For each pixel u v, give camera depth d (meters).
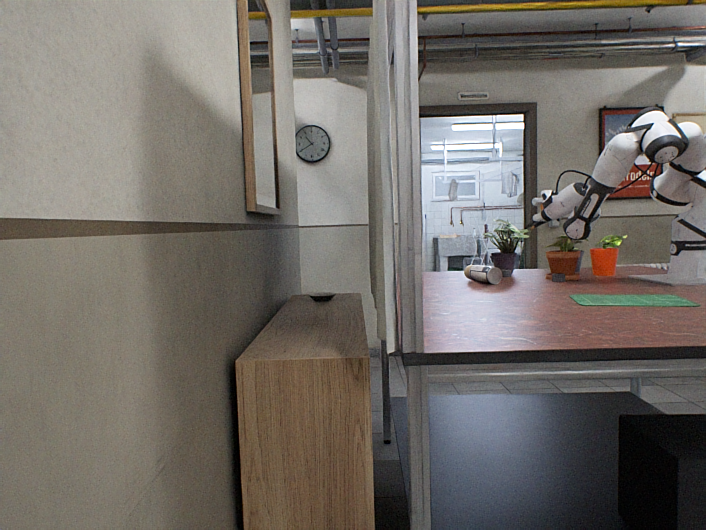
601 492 1.669
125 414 0.636
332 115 4.273
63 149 0.517
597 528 1.476
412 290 0.982
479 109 4.253
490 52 3.956
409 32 0.936
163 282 0.777
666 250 4.351
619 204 4.322
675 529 1.256
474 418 2.332
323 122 4.278
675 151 1.663
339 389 1.133
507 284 1.999
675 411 2.962
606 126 4.260
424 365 0.994
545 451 1.977
